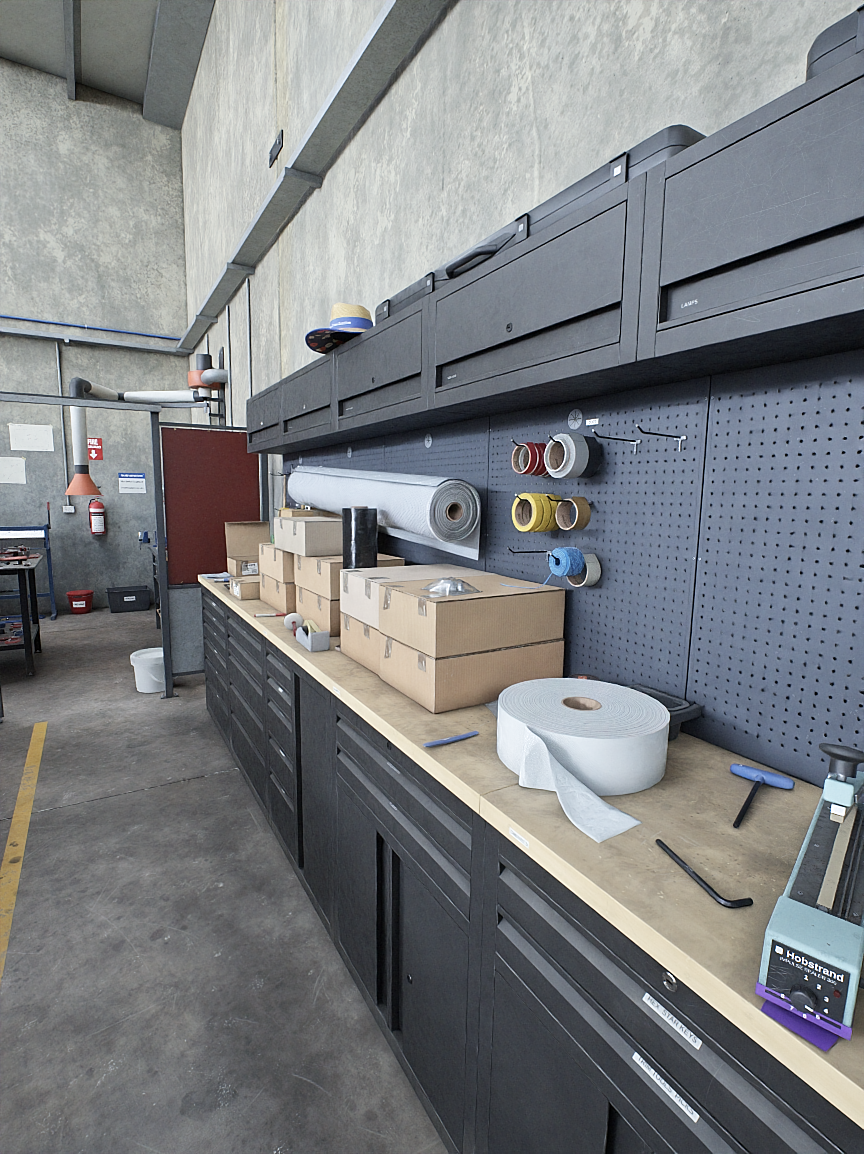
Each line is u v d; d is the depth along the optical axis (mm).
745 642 1194
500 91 1796
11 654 5109
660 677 1383
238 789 2849
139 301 6957
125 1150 1258
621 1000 794
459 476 2081
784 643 1125
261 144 4060
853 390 994
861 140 760
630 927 752
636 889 794
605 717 1126
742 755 1214
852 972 559
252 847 2382
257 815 2621
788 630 1117
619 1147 843
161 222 6961
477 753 1213
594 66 1470
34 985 1684
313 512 2770
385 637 1646
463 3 1930
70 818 2564
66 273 6547
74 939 1866
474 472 1999
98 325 6775
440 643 1406
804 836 922
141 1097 1374
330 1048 1513
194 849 2361
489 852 1054
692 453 1273
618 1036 819
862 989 629
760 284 912
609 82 1433
